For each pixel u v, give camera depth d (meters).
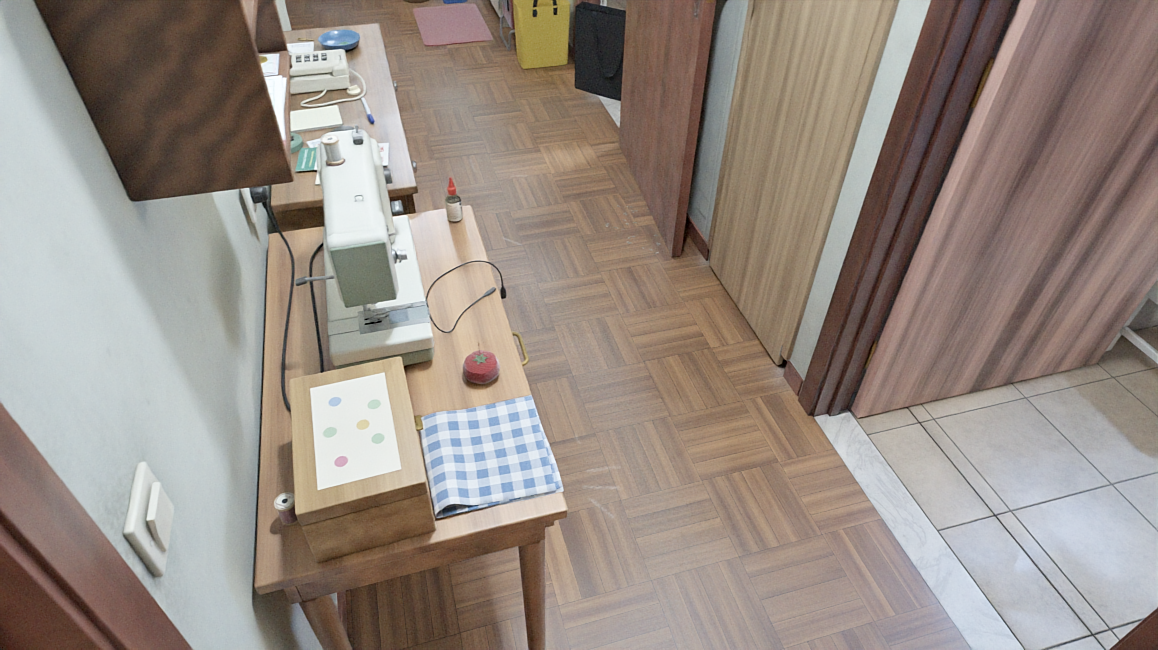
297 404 1.095
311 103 1.984
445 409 1.254
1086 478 2.094
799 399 2.274
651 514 1.979
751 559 1.887
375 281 1.182
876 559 1.895
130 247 0.823
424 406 1.258
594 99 3.783
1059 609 1.809
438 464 1.150
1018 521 1.987
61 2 0.707
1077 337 2.275
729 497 2.023
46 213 0.644
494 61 4.104
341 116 1.934
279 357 1.339
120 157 0.815
